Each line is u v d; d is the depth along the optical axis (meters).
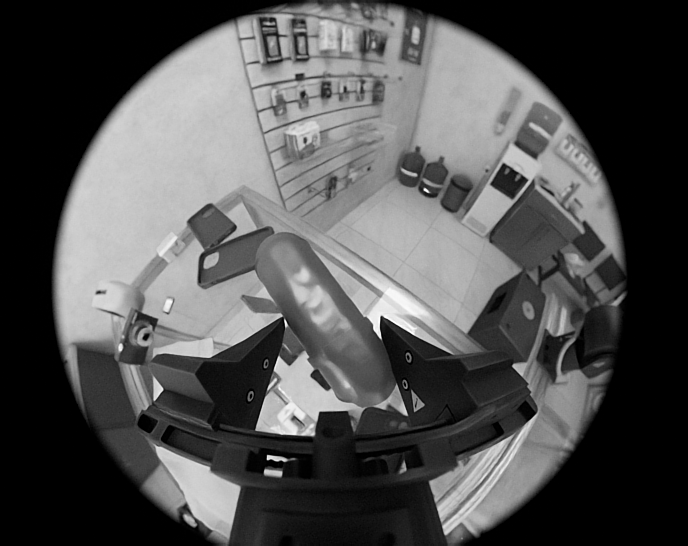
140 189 0.333
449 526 0.078
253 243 0.284
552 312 0.202
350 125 0.864
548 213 0.807
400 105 1.034
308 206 1.112
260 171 0.698
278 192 0.868
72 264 0.199
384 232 1.534
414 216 1.639
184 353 0.193
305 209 1.108
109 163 0.195
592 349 0.076
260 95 0.422
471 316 1.171
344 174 1.169
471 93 0.799
